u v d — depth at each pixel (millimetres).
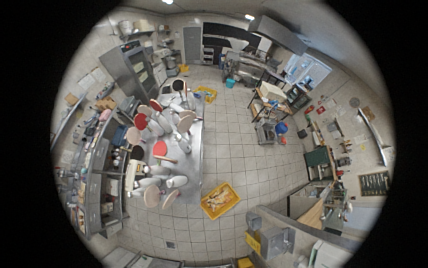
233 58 1887
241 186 1430
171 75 2376
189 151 629
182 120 513
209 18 1205
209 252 744
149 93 1479
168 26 1055
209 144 1658
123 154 966
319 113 1552
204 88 2104
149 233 663
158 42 1330
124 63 507
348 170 649
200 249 754
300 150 2106
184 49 2428
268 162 1724
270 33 890
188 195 521
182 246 717
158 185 470
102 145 485
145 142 600
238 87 2741
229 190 1356
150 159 559
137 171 401
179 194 487
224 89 2519
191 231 916
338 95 821
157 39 1184
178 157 622
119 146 988
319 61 971
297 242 295
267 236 467
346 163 690
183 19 1046
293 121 2649
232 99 2351
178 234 831
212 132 1777
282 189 1505
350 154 657
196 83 2458
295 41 846
